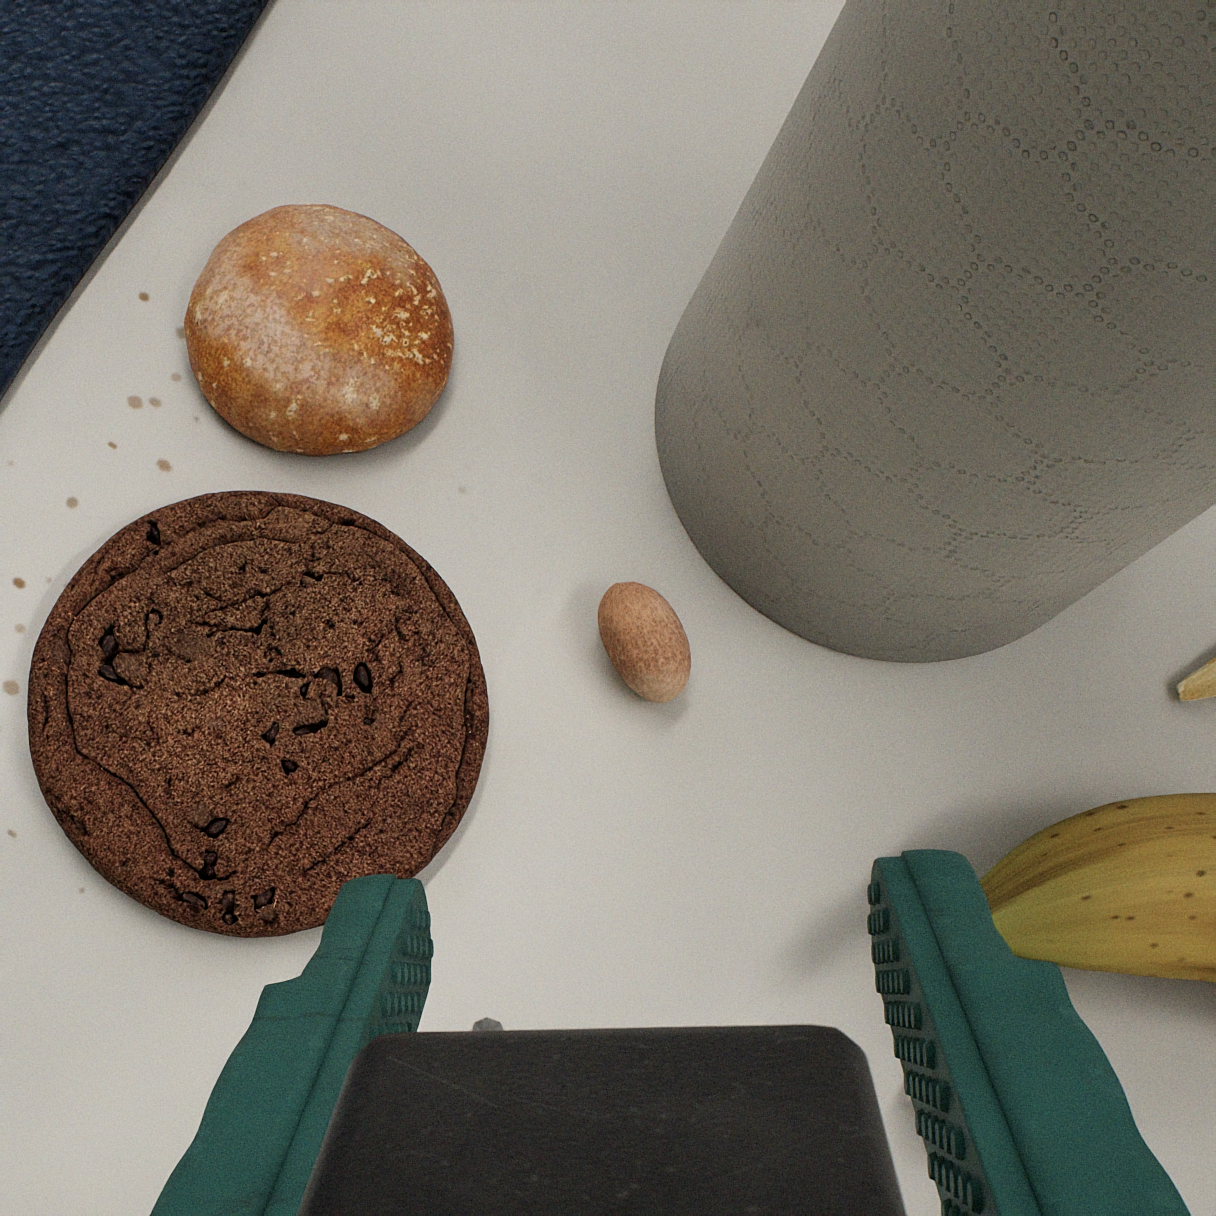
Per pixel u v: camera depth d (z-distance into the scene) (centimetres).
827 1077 8.8
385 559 33.9
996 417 25.3
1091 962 31.2
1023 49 20.4
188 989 33.1
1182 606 35.4
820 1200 7.8
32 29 36.7
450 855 33.8
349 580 33.8
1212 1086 33.4
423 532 35.2
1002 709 34.8
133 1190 32.3
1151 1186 12.6
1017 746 34.7
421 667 33.5
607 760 34.3
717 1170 8.1
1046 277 22.4
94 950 33.2
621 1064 9.3
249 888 32.5
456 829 33.9
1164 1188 12.6
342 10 37.6
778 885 33.9
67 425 35.4
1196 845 30.7
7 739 34.0
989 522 28.0
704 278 33.3
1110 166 20.3
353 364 34.0
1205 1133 33.2
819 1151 8.1
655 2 37.9
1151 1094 33.3
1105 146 20.2
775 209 27.8
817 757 34.5
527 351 36.1
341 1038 17.1
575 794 34.2
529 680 34.6
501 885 33.7
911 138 23.1
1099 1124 13.6
